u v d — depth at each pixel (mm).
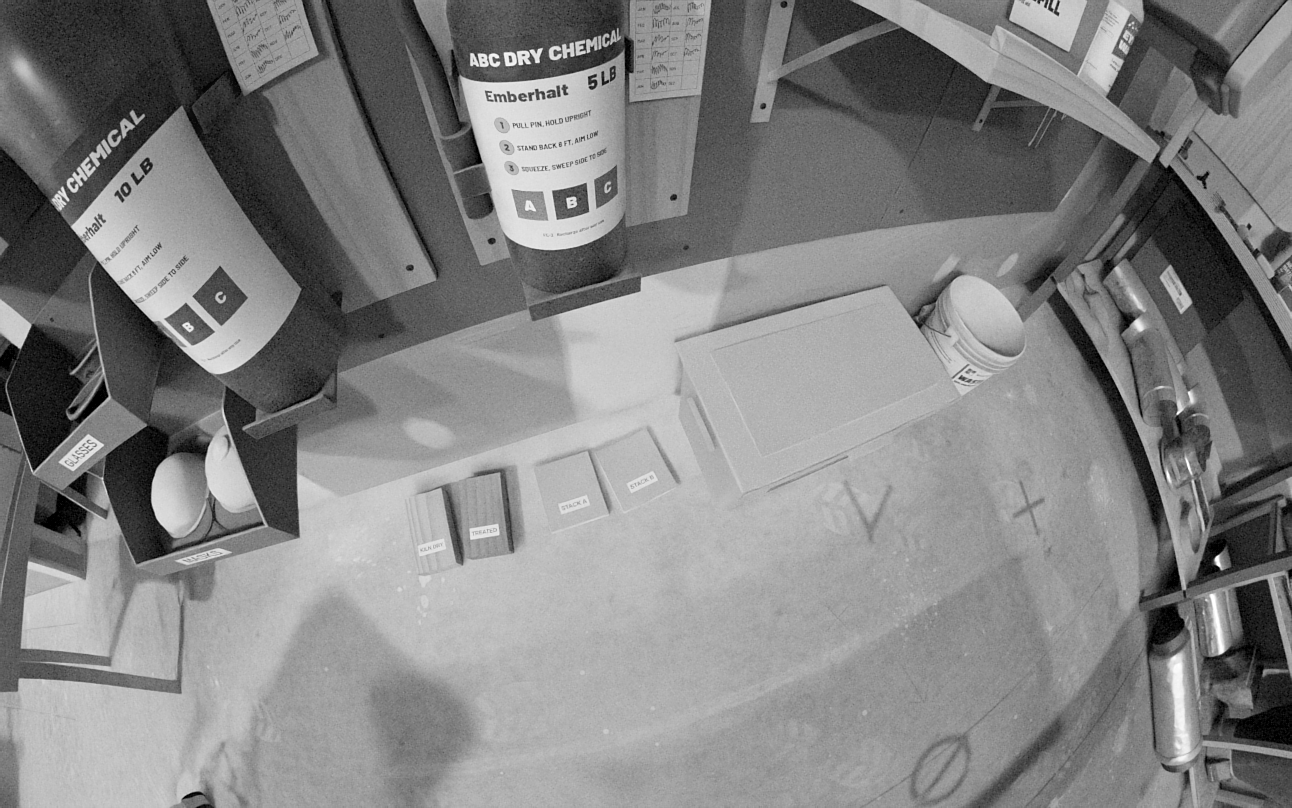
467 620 736
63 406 170
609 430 922
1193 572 469
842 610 756
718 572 794
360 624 712
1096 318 822
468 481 824
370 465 750
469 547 765
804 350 723
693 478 878
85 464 164
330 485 756
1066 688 601
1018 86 128
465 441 809
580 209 287
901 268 809
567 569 791
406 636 712
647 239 506
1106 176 689
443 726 637
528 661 709
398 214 335
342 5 168
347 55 205
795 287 741
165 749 395
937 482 875
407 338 497
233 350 228
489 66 186
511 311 532
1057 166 589
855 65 349
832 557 805
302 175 257
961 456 904
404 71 240
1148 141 173
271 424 297
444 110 224
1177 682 369
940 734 615
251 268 214
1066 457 900
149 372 207
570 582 780
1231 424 484
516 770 609
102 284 140
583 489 847
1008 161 549
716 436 656
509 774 603
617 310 628
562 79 198
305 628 691
